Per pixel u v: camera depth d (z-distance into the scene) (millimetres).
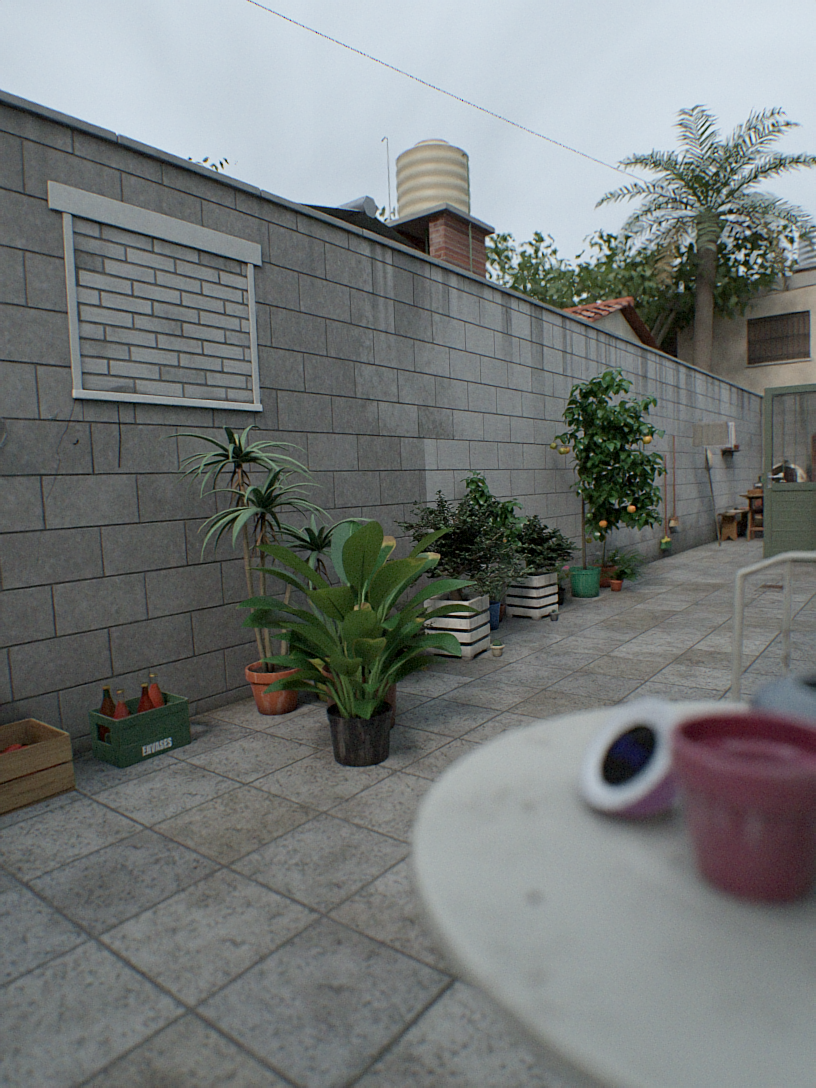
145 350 3056
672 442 9132
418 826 694
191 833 2155
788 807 503
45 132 2665
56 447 2754
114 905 1773
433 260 4727
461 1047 1278
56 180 2709
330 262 3964
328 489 4005
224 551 3431
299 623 2720
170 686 3204
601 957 491
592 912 544
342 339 4063
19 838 2142
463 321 5084
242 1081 1215
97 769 2689
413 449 4637
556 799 745
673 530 9262
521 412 5811
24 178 2614
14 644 2644
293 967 1521
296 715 3274
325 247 3928
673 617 5185
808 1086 371
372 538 2735
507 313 5586
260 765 2684
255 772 2617
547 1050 418
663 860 614
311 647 2668
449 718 3150
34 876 1920
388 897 1779
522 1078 1201
